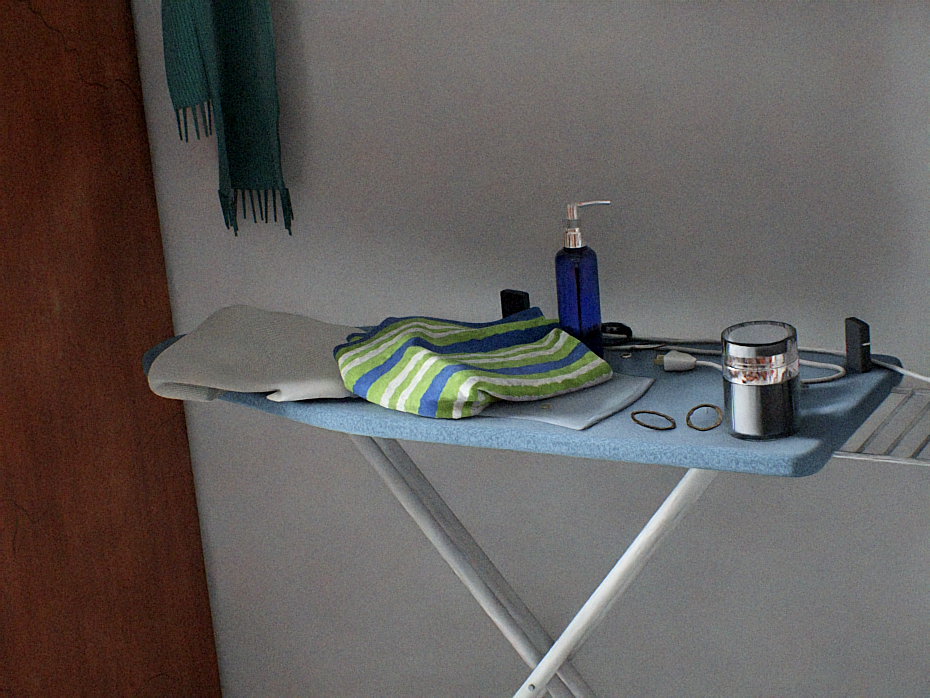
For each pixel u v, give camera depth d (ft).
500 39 10.557
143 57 11.366
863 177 10.051
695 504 10.863
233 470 11.892
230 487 11.932
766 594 10.853
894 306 10.170
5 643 10.758
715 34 10.131
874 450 10.412
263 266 11.446
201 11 10.834
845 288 10.237
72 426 11.065
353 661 11.945
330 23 10.888
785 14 9.975
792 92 10.067
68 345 10.998
